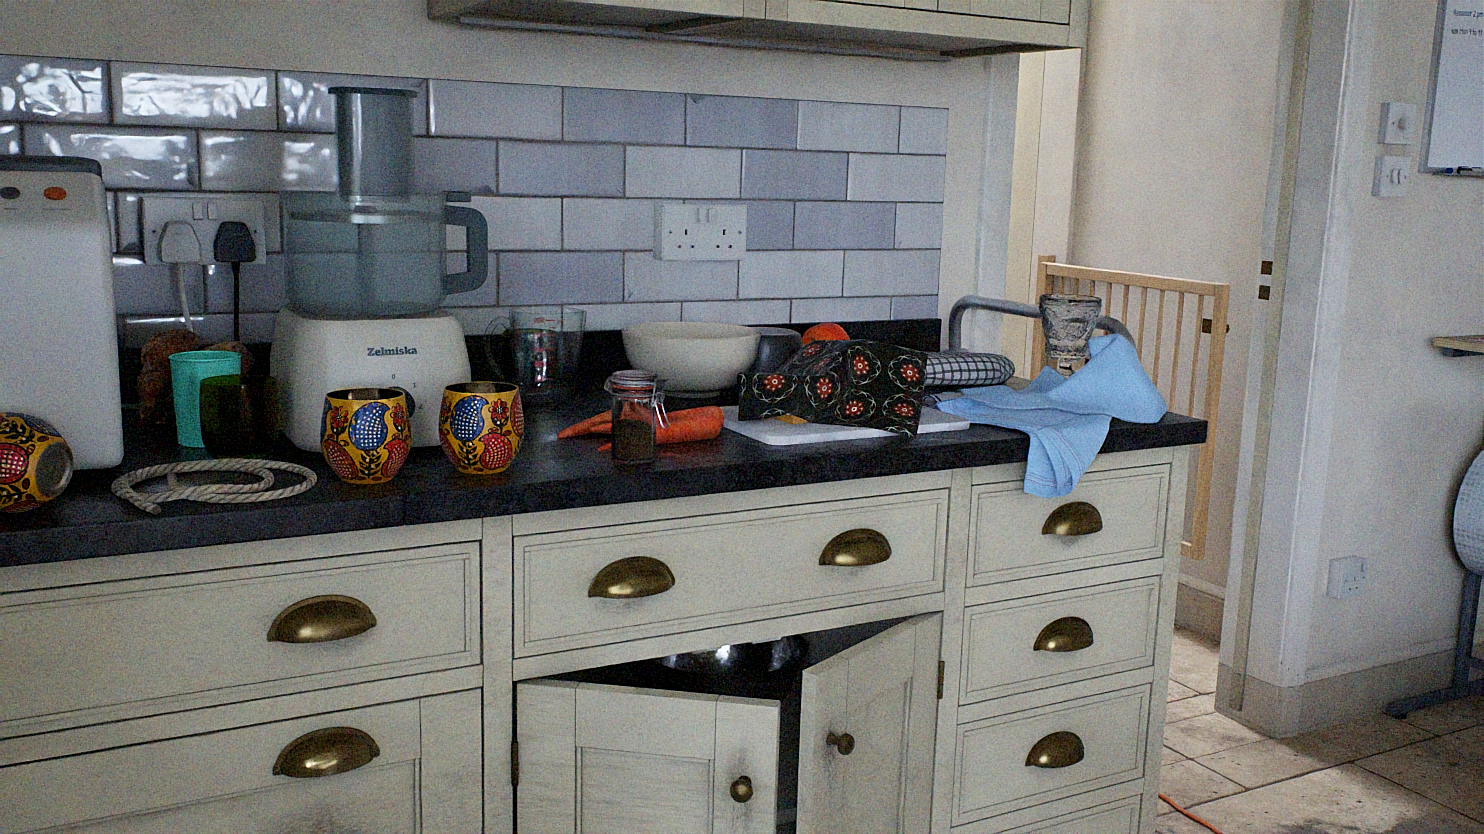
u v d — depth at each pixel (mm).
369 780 1366
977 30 1883
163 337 1546
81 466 1294
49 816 1215
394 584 1336
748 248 2137
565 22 1935
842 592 1606
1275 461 2945
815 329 2107
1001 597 1729
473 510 1331
